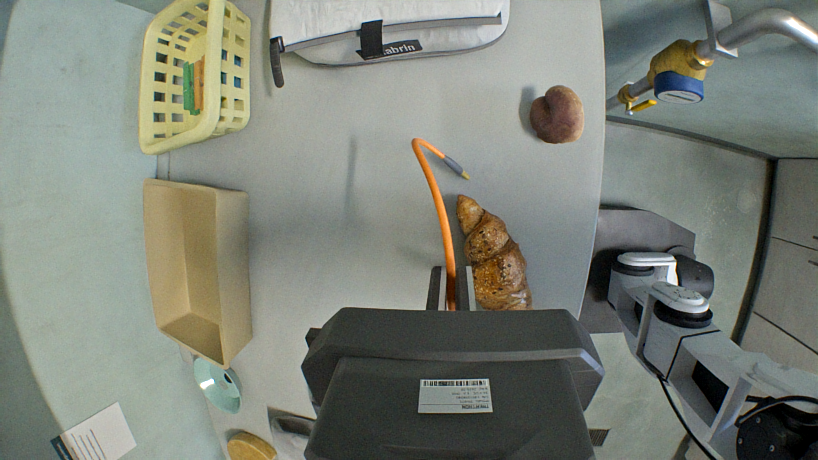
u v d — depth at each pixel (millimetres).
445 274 170
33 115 191
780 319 659
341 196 343
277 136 351
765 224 855
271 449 454
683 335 424
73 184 271
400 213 330
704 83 438
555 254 299
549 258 301
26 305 198
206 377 453
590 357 94
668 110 695
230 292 353
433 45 263
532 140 287
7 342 160
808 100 260
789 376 185
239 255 366
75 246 281
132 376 366
